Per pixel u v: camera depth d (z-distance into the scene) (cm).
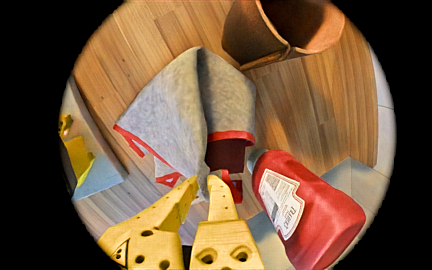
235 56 17.1
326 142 27.4
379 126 21.5
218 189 9.2
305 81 22.4
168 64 16.0
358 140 25.8
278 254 50.1
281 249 51.2
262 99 21.9
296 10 13.9
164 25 16.2
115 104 17.8
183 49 17.6
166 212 7.2
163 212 7.2
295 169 16.0
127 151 20.0
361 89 20.4
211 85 17.6
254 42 11.4
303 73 21.9
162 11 15.6
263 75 20.7
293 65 21.2
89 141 16.8
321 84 23.2
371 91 18.9
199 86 14.4
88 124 16.4
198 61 17.8
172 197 8.5
